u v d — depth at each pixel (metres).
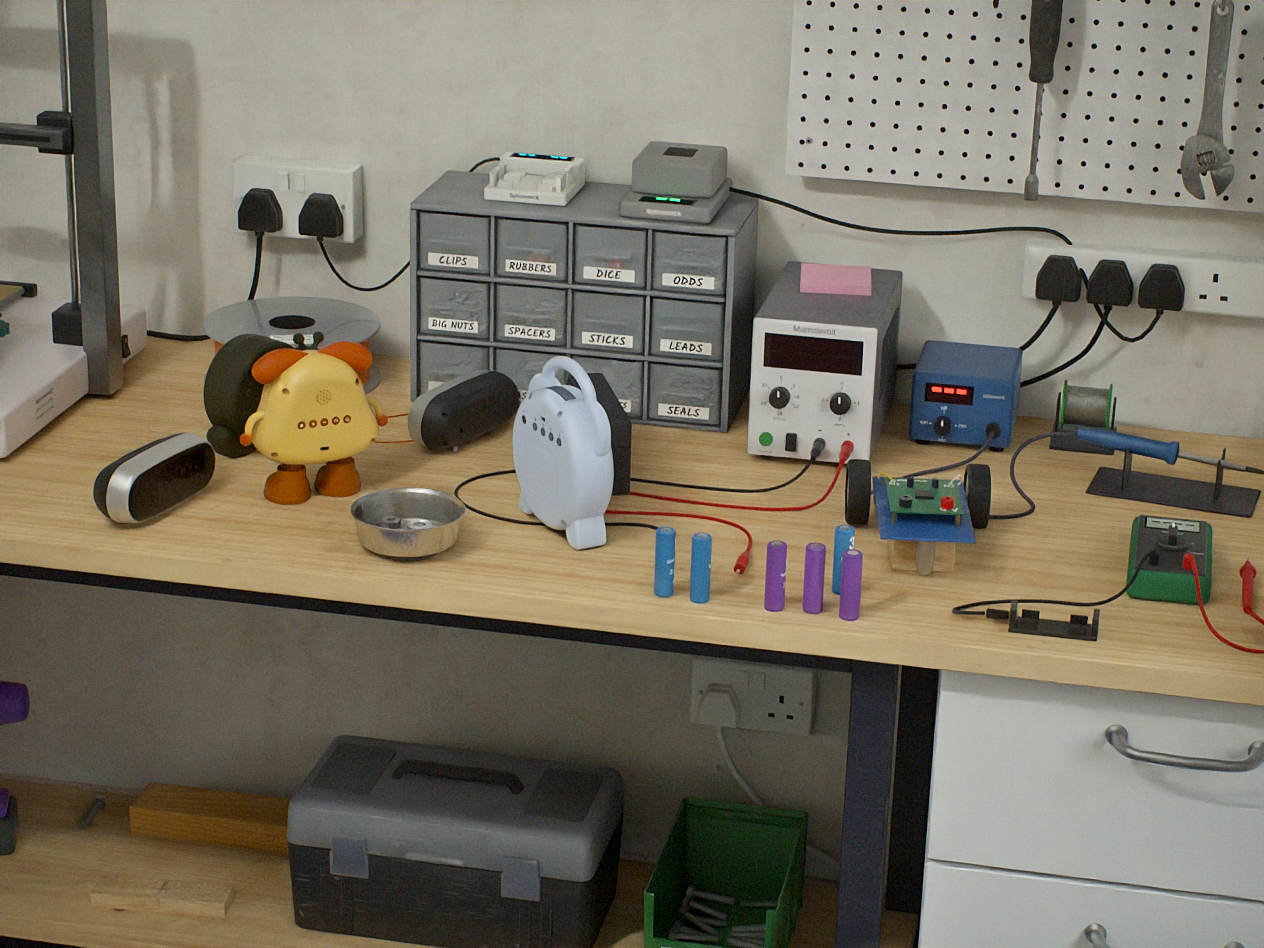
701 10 2.873
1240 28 2.719
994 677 2.389
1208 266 2.823
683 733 3.188
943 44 2.789
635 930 3.052
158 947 2.995
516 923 2.965
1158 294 2.821
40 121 2.788
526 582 2.457
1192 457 2.699
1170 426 2.926
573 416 2.499
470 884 2.957
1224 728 2.360
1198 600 2.403
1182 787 2.388
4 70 3.071
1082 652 2.345
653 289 2.821
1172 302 2.820
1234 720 2.355
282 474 2.613
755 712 3.114
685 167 2.804
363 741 3.112
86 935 3.010
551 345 2.868
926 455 2.807
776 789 3.188
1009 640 2.365
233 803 3.233
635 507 2.642
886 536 2.462
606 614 2.416
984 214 2.887
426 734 3.263
